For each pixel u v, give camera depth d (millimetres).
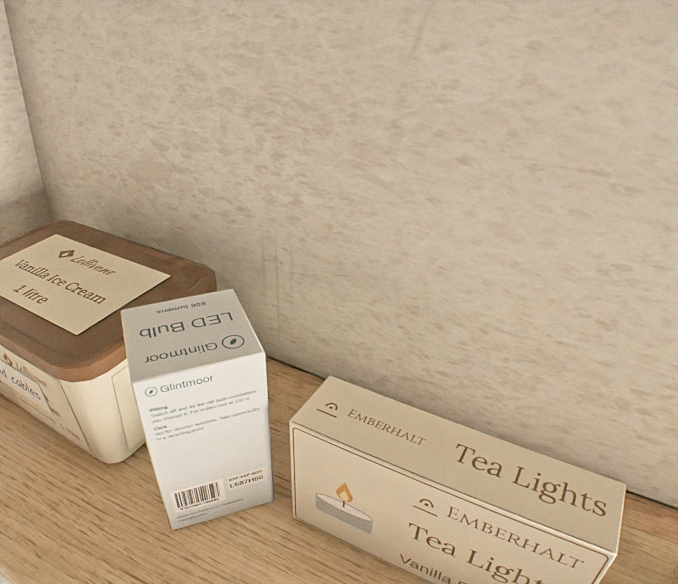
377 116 296
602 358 293
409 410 272
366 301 361
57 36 394
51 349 286
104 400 302
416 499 243
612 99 231
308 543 292
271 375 417
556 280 286
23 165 472
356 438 255
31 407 352
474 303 320
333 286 370
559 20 227
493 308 315
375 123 298
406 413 270
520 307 305
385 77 283
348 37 282
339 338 389
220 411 263
